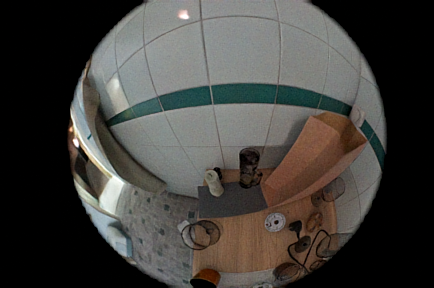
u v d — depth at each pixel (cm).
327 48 6.6
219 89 19.1
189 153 35.9
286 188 20.9
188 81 17.7
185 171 48.6
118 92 16.2
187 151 35.1
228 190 34.4
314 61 10.9
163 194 107.9
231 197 32.2
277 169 24.6
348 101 13.3
